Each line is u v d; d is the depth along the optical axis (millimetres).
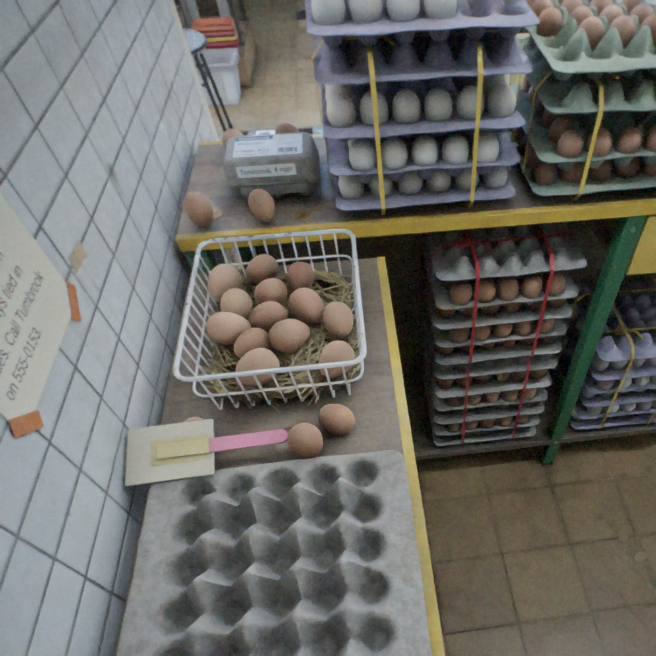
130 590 551
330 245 1215
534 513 1502
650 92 748
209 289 749
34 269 481
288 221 840
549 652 1282
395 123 749
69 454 504
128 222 689
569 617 1331
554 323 1151
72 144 575
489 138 774
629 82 775
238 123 2895
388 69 697
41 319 483
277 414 688
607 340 1239
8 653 400
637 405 1441
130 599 520
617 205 871
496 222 865
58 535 474
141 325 692
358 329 719
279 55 3463
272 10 3979
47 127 532
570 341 1443
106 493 561
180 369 734
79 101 601
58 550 472
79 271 559
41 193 509
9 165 467
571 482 1562
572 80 763
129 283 672
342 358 660
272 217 827
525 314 1087
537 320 1117
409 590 525
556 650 1285
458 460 1606
